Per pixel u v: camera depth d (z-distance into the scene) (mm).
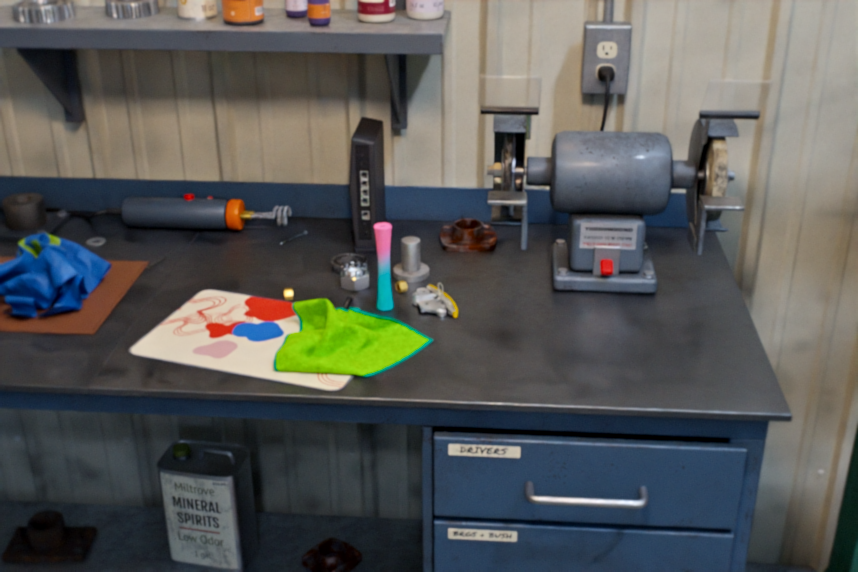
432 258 1864
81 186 2044
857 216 2003
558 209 1712
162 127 2031
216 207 1952
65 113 1988
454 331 1619
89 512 2329
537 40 1899
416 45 1678
